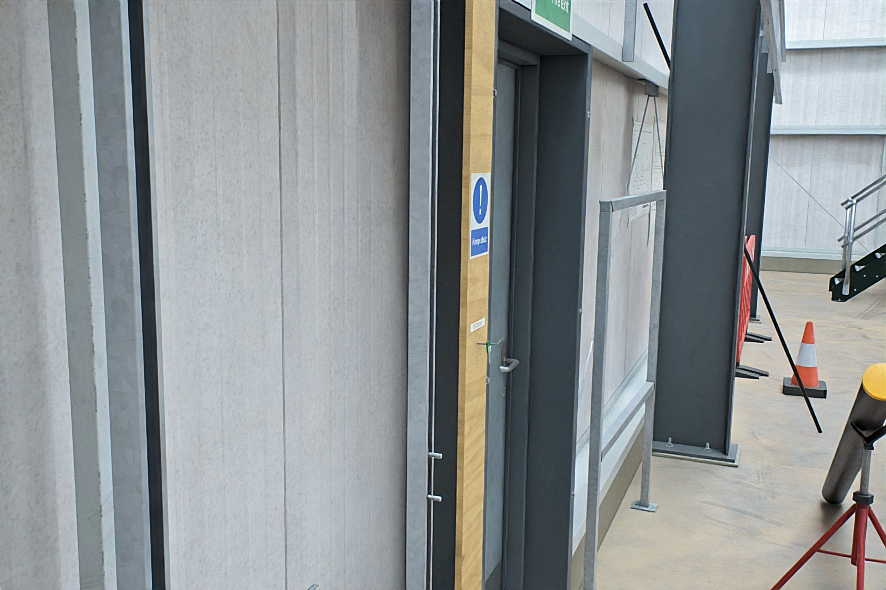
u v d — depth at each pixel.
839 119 13.253
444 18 2.027
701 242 5.037
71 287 1.015
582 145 3.019
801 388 5.562
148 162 0.905
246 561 1.573
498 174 2.928
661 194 4.033
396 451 2.175
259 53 1.495
